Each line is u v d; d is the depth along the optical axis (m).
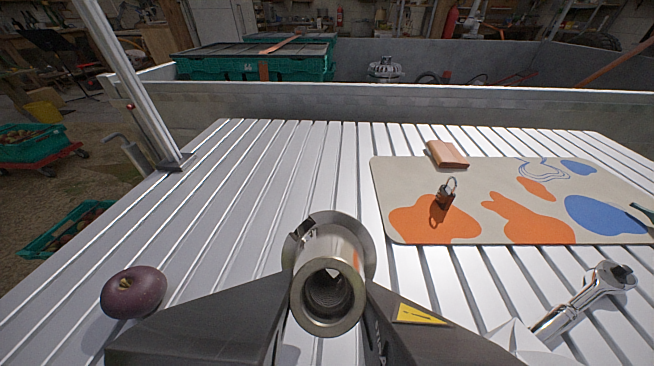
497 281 0.267
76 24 4.424
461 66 1.831
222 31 3.170
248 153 0.514
